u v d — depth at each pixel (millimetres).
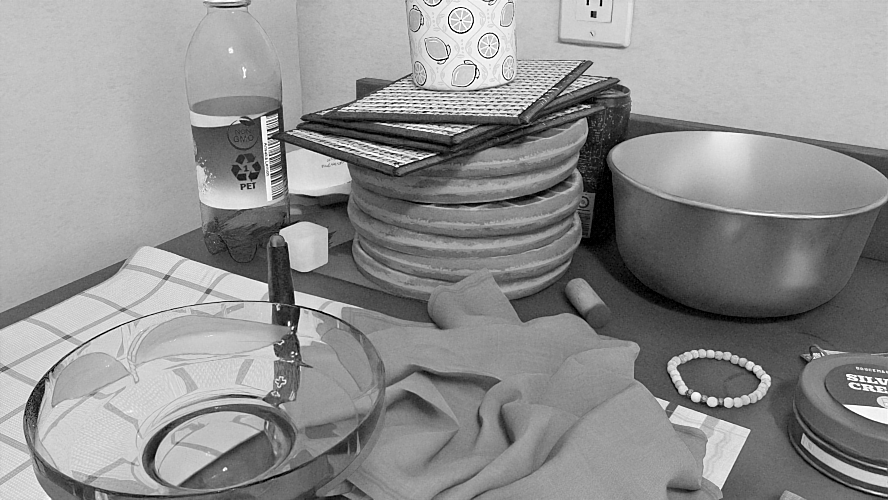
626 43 708
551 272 587
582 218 663
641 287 597
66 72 623
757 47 657
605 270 624
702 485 383
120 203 696
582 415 410
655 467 354
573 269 625
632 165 629
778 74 655
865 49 615
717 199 663
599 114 624
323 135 557
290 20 835
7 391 449
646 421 380
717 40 671
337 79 894
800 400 411
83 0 622
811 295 516
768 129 675
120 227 701
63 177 641
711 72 683
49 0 597
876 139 633
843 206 591
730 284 512
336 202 741
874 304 573
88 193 665
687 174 658
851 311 563
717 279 513
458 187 528
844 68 628
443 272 551
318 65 901
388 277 578
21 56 587
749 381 478
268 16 805
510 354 460
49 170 628
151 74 695
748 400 452
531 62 658
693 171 658
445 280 556
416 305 567
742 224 487
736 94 678
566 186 581
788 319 551
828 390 408
